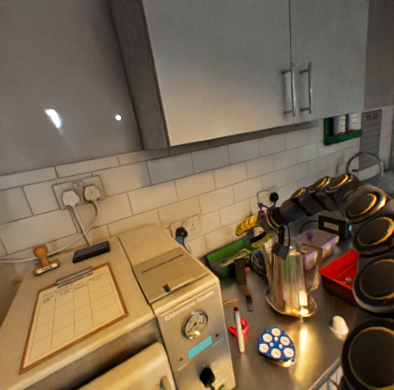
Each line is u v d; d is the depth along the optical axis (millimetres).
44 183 686
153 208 881
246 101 679
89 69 700
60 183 707
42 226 702
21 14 601
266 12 660
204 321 433
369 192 249
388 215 198
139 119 756
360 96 992
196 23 559
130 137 798
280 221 474
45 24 629
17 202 660
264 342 615
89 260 601
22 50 614
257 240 551
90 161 739
